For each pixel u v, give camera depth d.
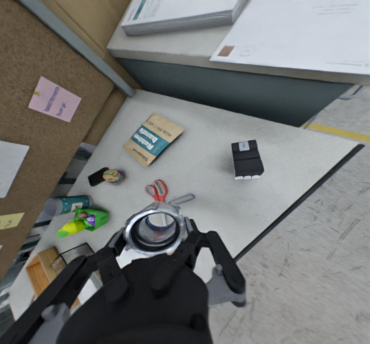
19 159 0.319
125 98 0.432
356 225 0.777
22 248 0.536
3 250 0.453
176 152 0.337
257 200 0.257
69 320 0.062
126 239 0.134
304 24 0.156
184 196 0.311
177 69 0.268
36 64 0.246
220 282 0.079
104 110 0.409
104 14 0.280
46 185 0.411
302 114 0.235
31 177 0.366
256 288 0.944
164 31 0.242
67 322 0.061
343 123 0.836
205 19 0.198
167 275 0.075
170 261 0.088
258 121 0.268
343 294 0.774
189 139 0.325
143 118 0.390
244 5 0.188
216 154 0.296
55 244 0.515
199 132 0.316
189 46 0.220
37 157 0.345
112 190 0.416
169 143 0.324
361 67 0.134
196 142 0.317
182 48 0.225
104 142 0.451
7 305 1.412
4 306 1.397
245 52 0.181
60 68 0.271
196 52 0.213
